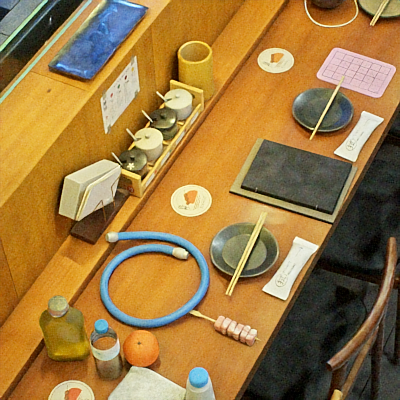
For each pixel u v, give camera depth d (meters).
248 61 2.738
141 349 2.112
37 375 2.151
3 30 2.309
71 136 2.193
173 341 2.194
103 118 2.302
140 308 2.251
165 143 2.491
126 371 2.151
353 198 2.815
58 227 2.286
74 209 2.217
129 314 2.241
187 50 2.558
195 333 2.205
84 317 2.240
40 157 2.104
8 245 2.105
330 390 2.321
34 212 2.159
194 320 2.226
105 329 2.012
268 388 2.452
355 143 2.511
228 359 2.161
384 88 2.653
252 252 2.325
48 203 2.203
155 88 2.506
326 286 2.634
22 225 2.130
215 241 2.336
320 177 2.446
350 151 2.505
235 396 2.105
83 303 2.264
